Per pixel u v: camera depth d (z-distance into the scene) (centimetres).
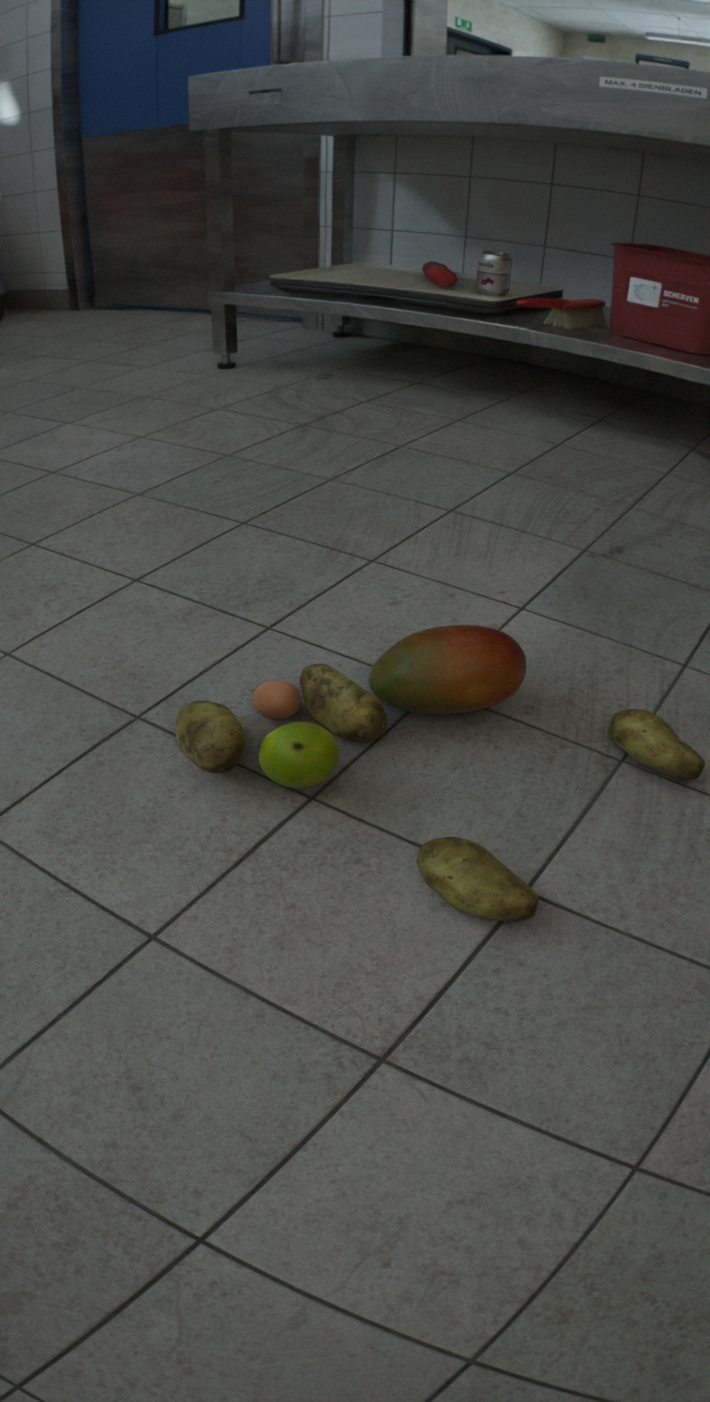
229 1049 51.1
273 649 85.9
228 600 93.1
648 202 129.4
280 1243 39.3
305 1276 37.3
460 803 69.4
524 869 63.8
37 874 62.5
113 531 106.5
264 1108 47.5
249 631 88.3
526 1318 34.2
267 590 94.7
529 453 130.4
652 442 139.0
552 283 158.3
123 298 234.2
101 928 58.7
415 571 98.5
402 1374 30.9
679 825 67.3
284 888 62.3
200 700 79.4
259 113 110.3
